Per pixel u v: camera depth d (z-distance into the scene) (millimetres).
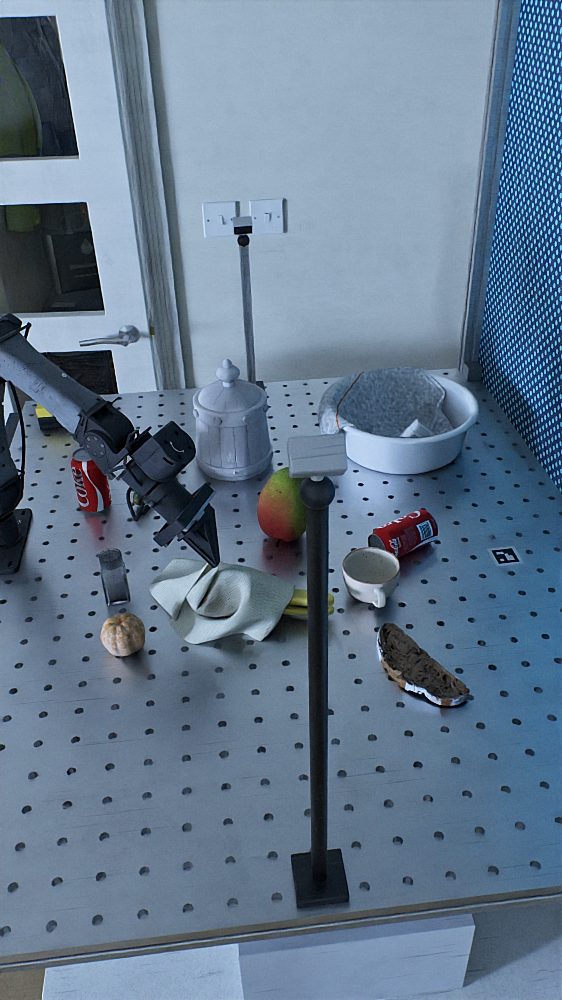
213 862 943
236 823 984
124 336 2085
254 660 1209
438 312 2227
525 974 1450
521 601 1299
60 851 960
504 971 1455
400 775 1034
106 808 1007
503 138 1674
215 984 1451
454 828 970
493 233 1788
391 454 1579
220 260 2091
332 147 1956
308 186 2003
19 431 1813
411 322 2237
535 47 1491
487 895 903
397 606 1298
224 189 1990
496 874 933
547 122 1468
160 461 1130
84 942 871
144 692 1163
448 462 1632
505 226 1715
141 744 1087
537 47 1482
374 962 1341
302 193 2012
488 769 1038
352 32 1819
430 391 1770
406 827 973
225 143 1930
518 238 1650
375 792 1015
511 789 1013
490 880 915
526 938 1502
